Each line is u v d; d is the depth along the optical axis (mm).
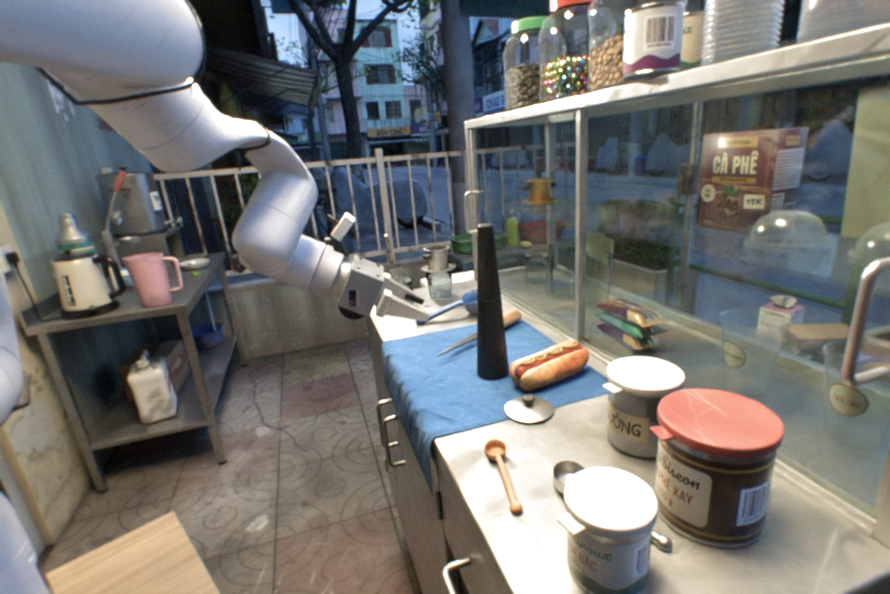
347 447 2092
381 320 1161
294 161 587
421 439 708
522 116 983
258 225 563
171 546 565
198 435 2277
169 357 2199
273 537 1621
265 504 1781
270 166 595
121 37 322
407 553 1514
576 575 429
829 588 410
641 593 419
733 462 425
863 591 411
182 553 554
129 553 560
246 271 3019
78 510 1825
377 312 658
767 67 477
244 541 1613
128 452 2181
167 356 2189
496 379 816
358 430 2216
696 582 425
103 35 312
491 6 2526
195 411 2056
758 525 454
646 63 621
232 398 2614
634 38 623
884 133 614
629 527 384
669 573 436
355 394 2554
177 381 2249
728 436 435
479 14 2484
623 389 571
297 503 1773
